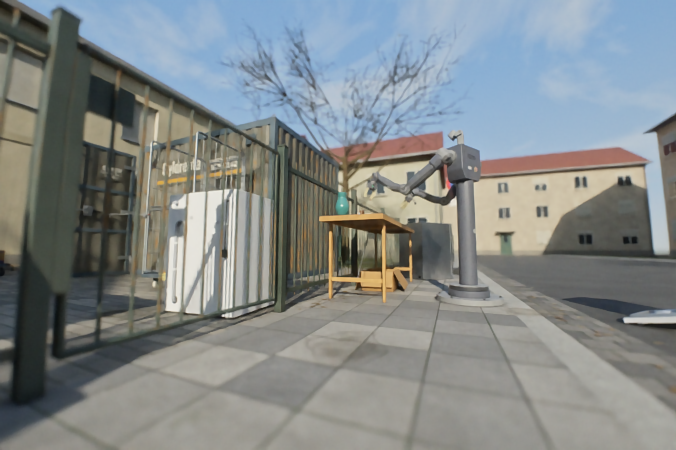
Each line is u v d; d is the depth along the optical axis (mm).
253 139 1719
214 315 1393
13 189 5584
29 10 5629
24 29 5730
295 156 4214
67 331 1404
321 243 4972
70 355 852
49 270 797
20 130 5691
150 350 1160
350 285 3388
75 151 862
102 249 955
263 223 2022
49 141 803
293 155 4182
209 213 1813
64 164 836
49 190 801
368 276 2919
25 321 744
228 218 1758
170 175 4494
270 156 3712
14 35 741
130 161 4818
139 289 2946
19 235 5655
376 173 2699
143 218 4706
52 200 807
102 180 4402
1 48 5498
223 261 1743
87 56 912
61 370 947
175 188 4432
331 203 5439
